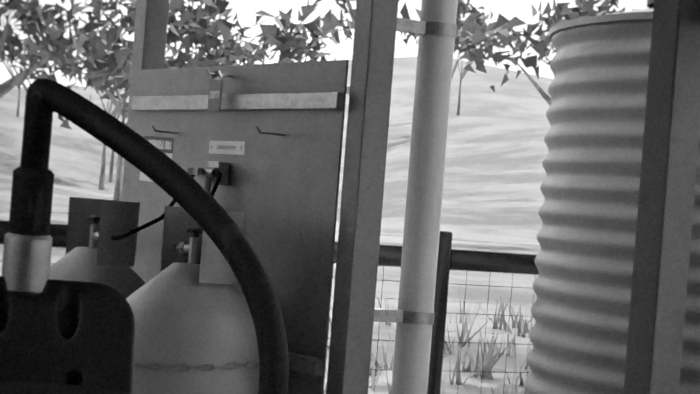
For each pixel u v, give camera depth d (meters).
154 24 5.217
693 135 3.297
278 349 0.379
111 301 0.409
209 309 4.185
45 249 0.405
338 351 4.185
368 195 4.175
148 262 5.062
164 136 5.027
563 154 5.161
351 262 4.162
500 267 6.125
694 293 4.665
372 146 4.175
